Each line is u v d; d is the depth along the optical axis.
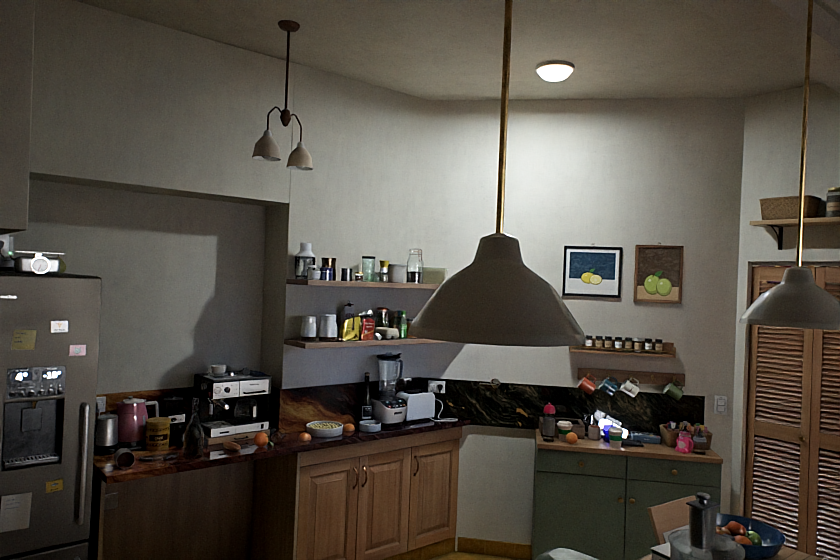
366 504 3.860
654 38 3.189
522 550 4.287
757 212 4.023
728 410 4.103
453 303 0.929
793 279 1.749
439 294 0.970
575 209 4.263
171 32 3.310
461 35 3.239
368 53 3.551
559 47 3.352
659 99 4.185
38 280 2.565
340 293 4.002
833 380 3.724
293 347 3.801
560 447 3.853
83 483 2.639
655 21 2.987
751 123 4.070
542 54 3.462
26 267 2.676
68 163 3.023
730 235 4.110
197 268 3.724
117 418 3.257
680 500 2.213
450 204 4.395
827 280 3.761
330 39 3.366
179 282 3.660
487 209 4.355
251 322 3.946
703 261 4.134
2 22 2.499
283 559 3.633
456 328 0.897
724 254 4.114
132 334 3.506
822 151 3.758
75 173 3.043
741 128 4.105
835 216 3.567
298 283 3.645
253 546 3.930
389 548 3.979
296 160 3.245
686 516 2.202
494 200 4.348
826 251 3.724
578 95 4.180
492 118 4.355
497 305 0.902
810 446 3.803
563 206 4.275
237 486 3.898
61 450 2.639
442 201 4.404
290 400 3.774
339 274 3.994
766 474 3.996
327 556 3.692
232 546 3.888
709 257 4.128
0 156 2.502
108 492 3.434
